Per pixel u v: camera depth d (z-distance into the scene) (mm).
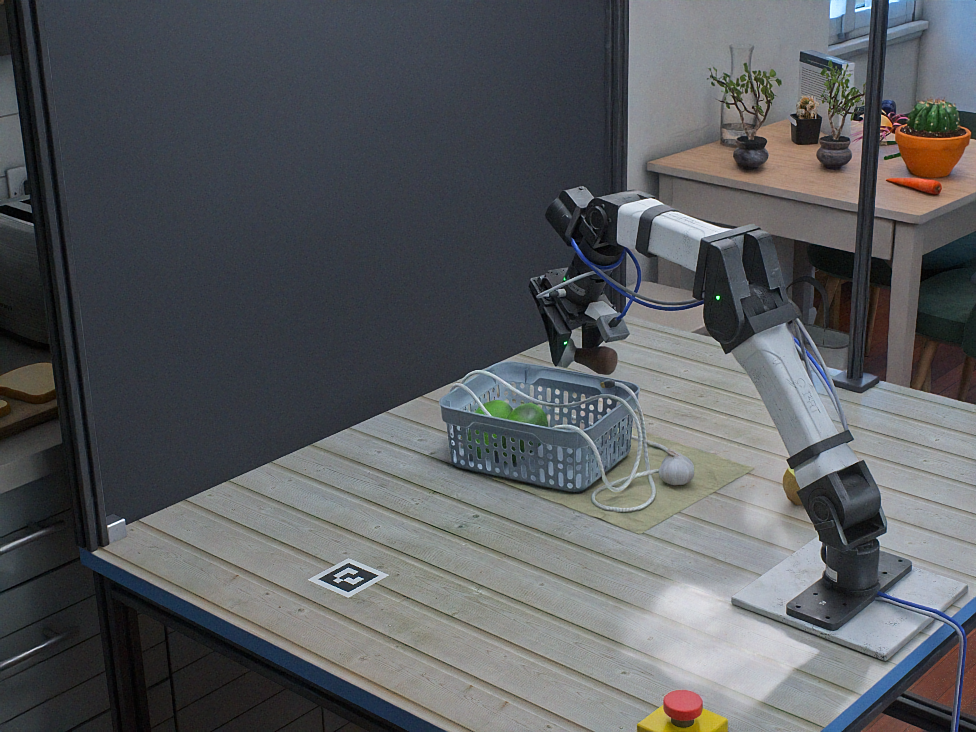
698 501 2215
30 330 2451
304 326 2355
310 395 2398
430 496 2248
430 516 2190
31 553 2176
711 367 2686
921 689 3141
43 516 2177
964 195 3723
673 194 4064
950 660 3237
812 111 4189
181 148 2107
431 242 2526
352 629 1914
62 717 2284
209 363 2231
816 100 4347
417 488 2273
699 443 2397
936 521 2144
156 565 2075
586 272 2182
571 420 2412
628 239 2084
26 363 2408
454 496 2246
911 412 2490
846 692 1765
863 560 1905
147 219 2092
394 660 1847
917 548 2074
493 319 2690
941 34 5697
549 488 2262
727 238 1968
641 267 4189
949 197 3710
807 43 4572
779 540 2103
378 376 2504
